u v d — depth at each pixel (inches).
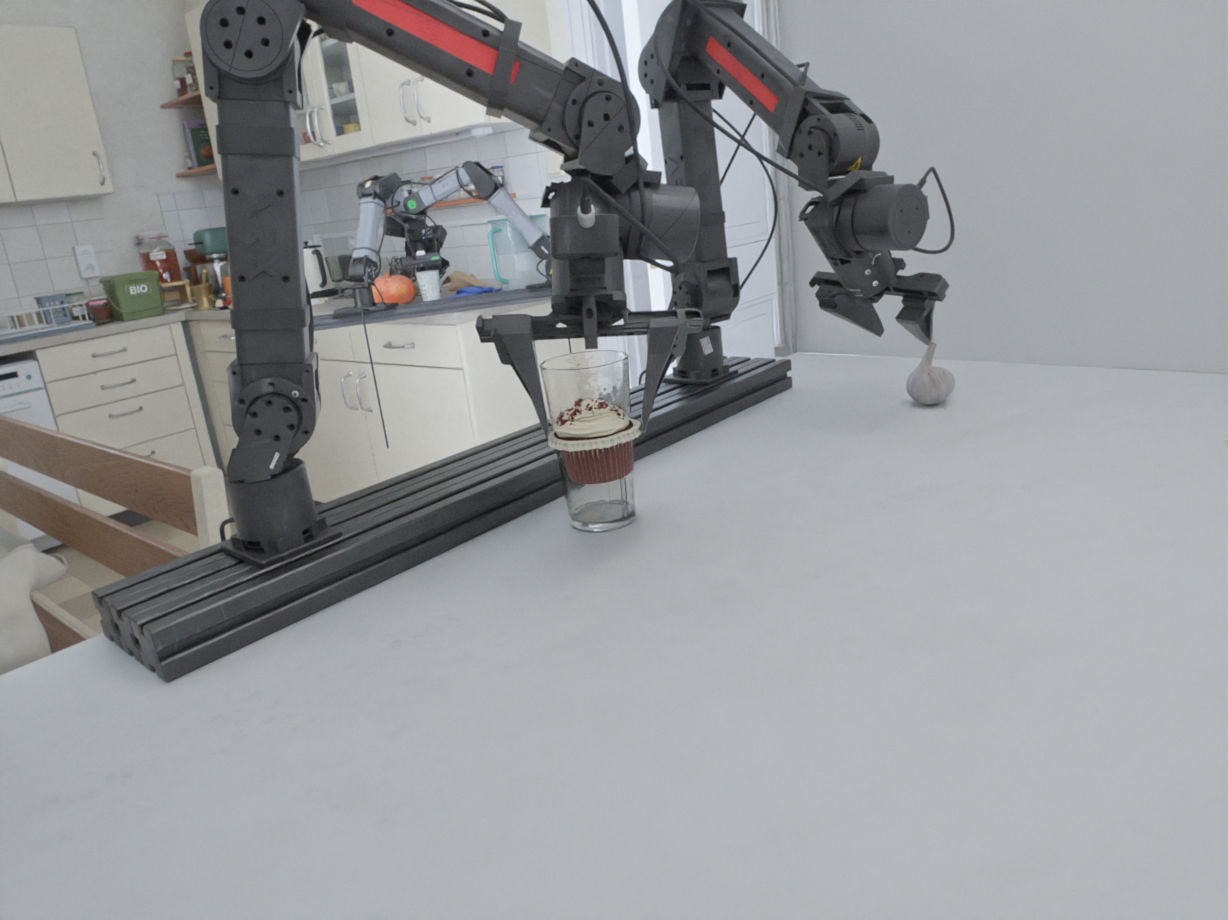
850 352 51.93
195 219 169.66
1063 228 42.23
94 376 138.23
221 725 19.95
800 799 15.60
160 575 25.56
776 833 14.85
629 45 71.34
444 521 28.57
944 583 22.94
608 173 25.09
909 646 20.15
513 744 18.15
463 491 30.27
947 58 43.44
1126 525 25.09
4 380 128.17
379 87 113.20
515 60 24.07
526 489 31.70
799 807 15.41
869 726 17.43
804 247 51.90
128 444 143.51
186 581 24.66
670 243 26.57
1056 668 18.60
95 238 155.81
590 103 24.44
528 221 102.86
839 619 21.74
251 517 25.16
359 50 113.63
